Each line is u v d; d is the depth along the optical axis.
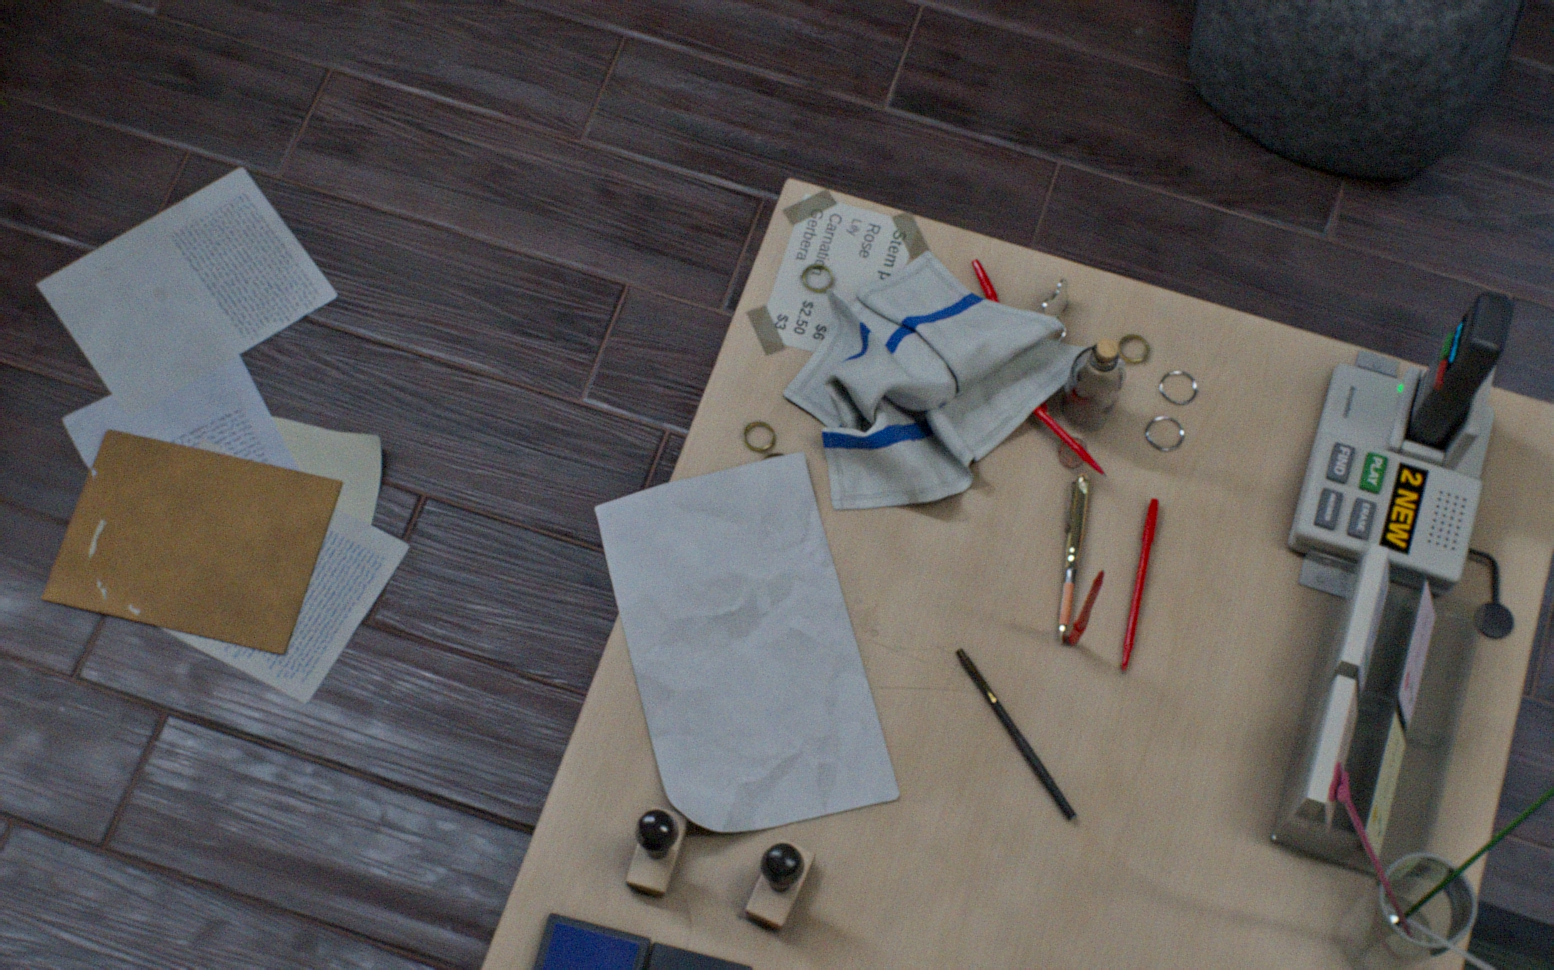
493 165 2.934
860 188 2.934
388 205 2.907
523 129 2.956
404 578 2.712
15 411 2.782
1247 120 2.933
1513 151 2.981
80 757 2.617
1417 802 1.676
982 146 2.963
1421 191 2.954
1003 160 2.956
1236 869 1.653
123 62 2.979
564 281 2.871
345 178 2.921
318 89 2.972
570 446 2.784
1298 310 2.882
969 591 1.731
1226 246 2.915
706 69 2.998
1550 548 1.758
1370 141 2.860
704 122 2.967
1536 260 2.919
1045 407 1.787
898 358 1.773
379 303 2.852
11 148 2.925
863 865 1.647
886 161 2.951
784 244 1.843
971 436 1.780
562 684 2.668
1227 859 1.656
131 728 2.632
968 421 1.785
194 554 2.711
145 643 2.672
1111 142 2.971
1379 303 2.889
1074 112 2.987
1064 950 1.627
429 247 2.885
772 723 1.685
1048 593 1.732
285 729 2.636
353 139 2.943
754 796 1.663
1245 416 1.794
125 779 2.608
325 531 2.726
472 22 3.017
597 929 1.613
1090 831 1.661
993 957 1.624
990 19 3.040
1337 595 1.736
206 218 2.892
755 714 1.688
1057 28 3.037
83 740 2.625
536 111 2.966
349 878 2.570
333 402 2.798
